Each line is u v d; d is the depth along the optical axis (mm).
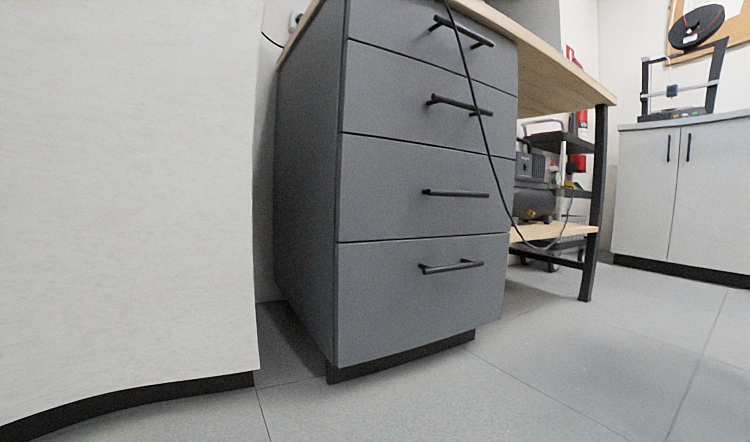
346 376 577
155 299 369
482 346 740
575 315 926
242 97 407
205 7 359
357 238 479
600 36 2098
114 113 320
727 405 467
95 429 366
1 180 275
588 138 2094
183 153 374
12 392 298
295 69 700
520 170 888
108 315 336
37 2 278
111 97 315
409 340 562
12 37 272
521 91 976
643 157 1488
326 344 524
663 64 1743
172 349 385
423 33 501
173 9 338
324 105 508
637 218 1530
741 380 537
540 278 1391
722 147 1179
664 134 1381
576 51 1913
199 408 437
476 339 780
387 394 542
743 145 1129
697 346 661
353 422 459
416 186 529
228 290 426
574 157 1860
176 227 379
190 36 355
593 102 980
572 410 470
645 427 410
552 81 849
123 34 313
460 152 577
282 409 473
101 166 319
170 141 362
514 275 1443
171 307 382
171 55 346
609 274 1453
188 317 396
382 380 588
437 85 530
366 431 439
